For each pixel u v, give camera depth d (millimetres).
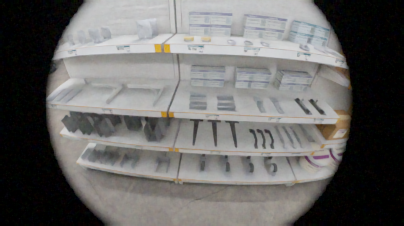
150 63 926
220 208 989
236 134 982
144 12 732
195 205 1008
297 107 733
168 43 554
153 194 1065
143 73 975
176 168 1117
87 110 721
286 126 1047
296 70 884
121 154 1202
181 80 978
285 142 918
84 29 787
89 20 753
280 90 885
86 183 1071
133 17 750
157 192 1080
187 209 982
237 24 748
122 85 876
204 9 713
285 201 999
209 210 978
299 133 983
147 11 729
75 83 947
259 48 537
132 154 1156
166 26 777
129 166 1111
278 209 954
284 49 532
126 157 1161
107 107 711
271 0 654
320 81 915
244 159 1176
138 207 971
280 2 654
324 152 1002
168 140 931
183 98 790
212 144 909
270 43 623
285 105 747
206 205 1009
